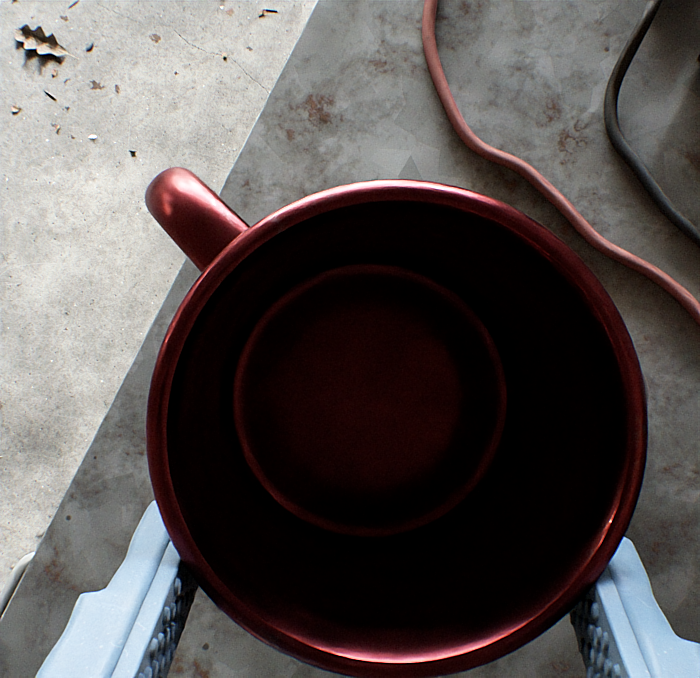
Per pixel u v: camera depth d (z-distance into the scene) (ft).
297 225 0.541
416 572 0.696
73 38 4.577
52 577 1.401
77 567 1.400
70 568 1.401
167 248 4.460
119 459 1.410
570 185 1.404
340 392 0.791
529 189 1.407
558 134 1.411
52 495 4.394
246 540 0.627
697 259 1.383
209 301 0.539
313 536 0.781
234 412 0.792
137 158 4.506
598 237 1.376
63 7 4.593
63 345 4.451
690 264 1.383
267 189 1.431
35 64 4.577
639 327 1.380
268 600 0.559
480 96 1.423
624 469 0.550
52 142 4.539
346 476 0.791
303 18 4.515
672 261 1.385
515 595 0.574
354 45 1.442
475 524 0.743
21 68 4.580
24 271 4.493
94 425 4.410
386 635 0.570
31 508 4.394
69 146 4.532
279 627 0.541
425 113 1.426
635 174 1.388
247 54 4.517
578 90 1.415
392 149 1.425
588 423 0.602
